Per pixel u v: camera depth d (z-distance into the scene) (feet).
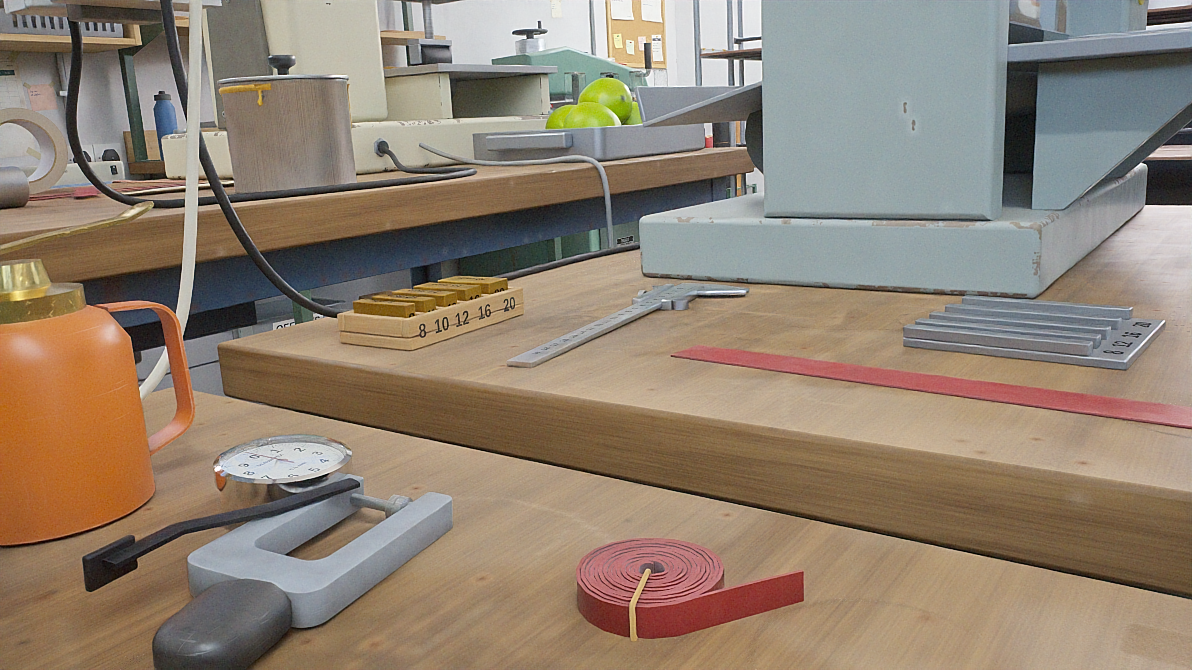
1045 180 2.107
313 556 1.102
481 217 3.068
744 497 1.300
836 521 1.227
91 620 0.981
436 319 1.867
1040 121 2.088
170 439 1.374
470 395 1.574
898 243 2.096
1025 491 1.078
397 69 4.107
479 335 1.924
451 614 0.952
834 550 1.045
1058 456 1.105
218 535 1.176
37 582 1.074
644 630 0.887
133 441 1.258
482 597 0.983
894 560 1.014
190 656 0.823
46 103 9.415
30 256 1.866
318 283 2.564
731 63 8.308
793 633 0.883
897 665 0.823
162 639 0.838
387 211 2.605
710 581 0.923
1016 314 1.709
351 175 2.832
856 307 1.992
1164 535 1.003
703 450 1.324
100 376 1.200
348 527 1.178
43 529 1.172
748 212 2.424
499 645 0.890
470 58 14.222
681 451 1.346
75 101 2.019
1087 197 2.387
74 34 1.962
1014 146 3.187
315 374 1.809
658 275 2.486
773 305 2.061
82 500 1.192
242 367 1.949
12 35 8.264
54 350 1.159
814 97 2.139
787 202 2.229
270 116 2.646
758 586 0.915
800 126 2.172
